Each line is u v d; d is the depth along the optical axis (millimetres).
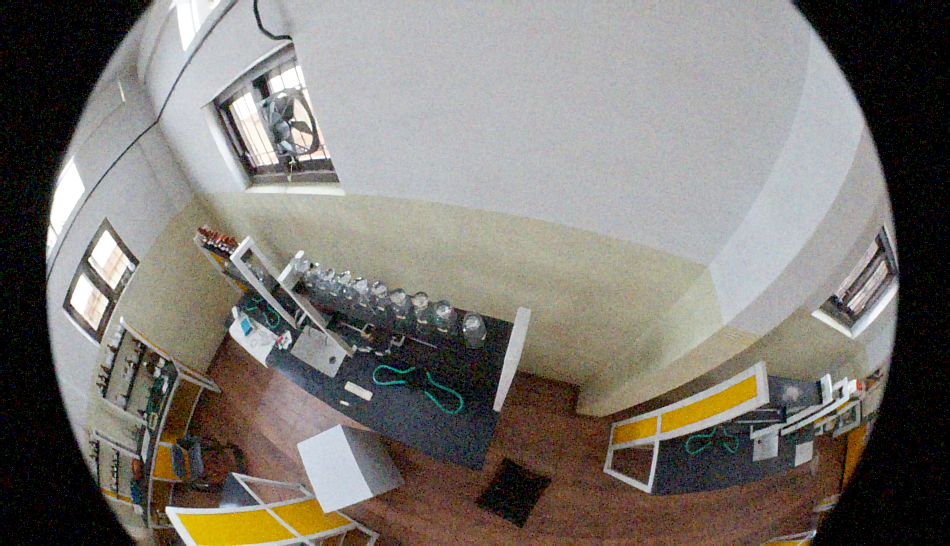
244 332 1519
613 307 1035
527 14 337
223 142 951
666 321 915
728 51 185
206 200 1592
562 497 1479
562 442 1766
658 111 406
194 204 1593
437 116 622
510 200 790
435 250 1126
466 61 472
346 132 732
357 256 1402
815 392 371
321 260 1625
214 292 2134
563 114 516
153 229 1142
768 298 380
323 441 1226
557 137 572
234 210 1517
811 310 457
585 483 1524
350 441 1283
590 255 855
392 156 778
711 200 499
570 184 670
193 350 1824
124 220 724
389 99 604
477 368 1078
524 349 1685
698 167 456
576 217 753
